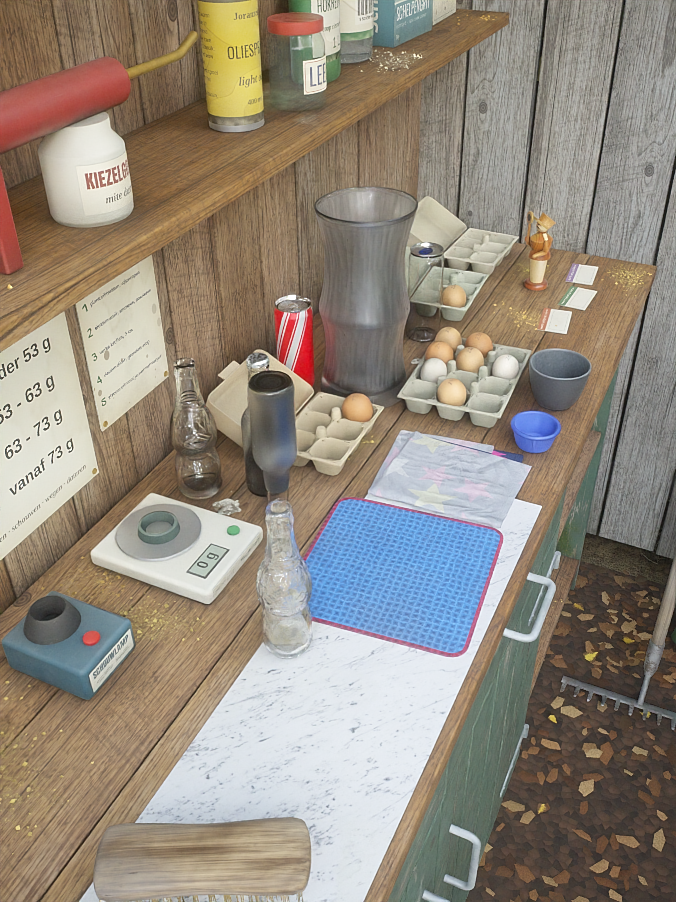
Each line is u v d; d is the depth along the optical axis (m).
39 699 0.920
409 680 0.930
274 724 0.887
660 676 2.031
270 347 1.501
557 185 1.892
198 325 1.275
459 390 1.294
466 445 1.266
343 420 1.271
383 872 0.765
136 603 1.034
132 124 1.036
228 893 0.718
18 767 0.854
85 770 0.851
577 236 1.933
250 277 1.380
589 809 1.770
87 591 1.046
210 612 1.016
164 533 1.070
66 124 0.747
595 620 2.179
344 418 1.272
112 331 1.093
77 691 0.910
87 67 0.764
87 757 0.863
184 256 1.200
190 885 0.713
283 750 0.863
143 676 0.943
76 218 0.791
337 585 1.040
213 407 1.221
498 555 1.078
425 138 1.962
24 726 0.895
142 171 0.918
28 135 0.707
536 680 2.033
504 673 1.233
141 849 0.736
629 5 1.650
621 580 2.281
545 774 1.836
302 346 1.333
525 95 1.820
